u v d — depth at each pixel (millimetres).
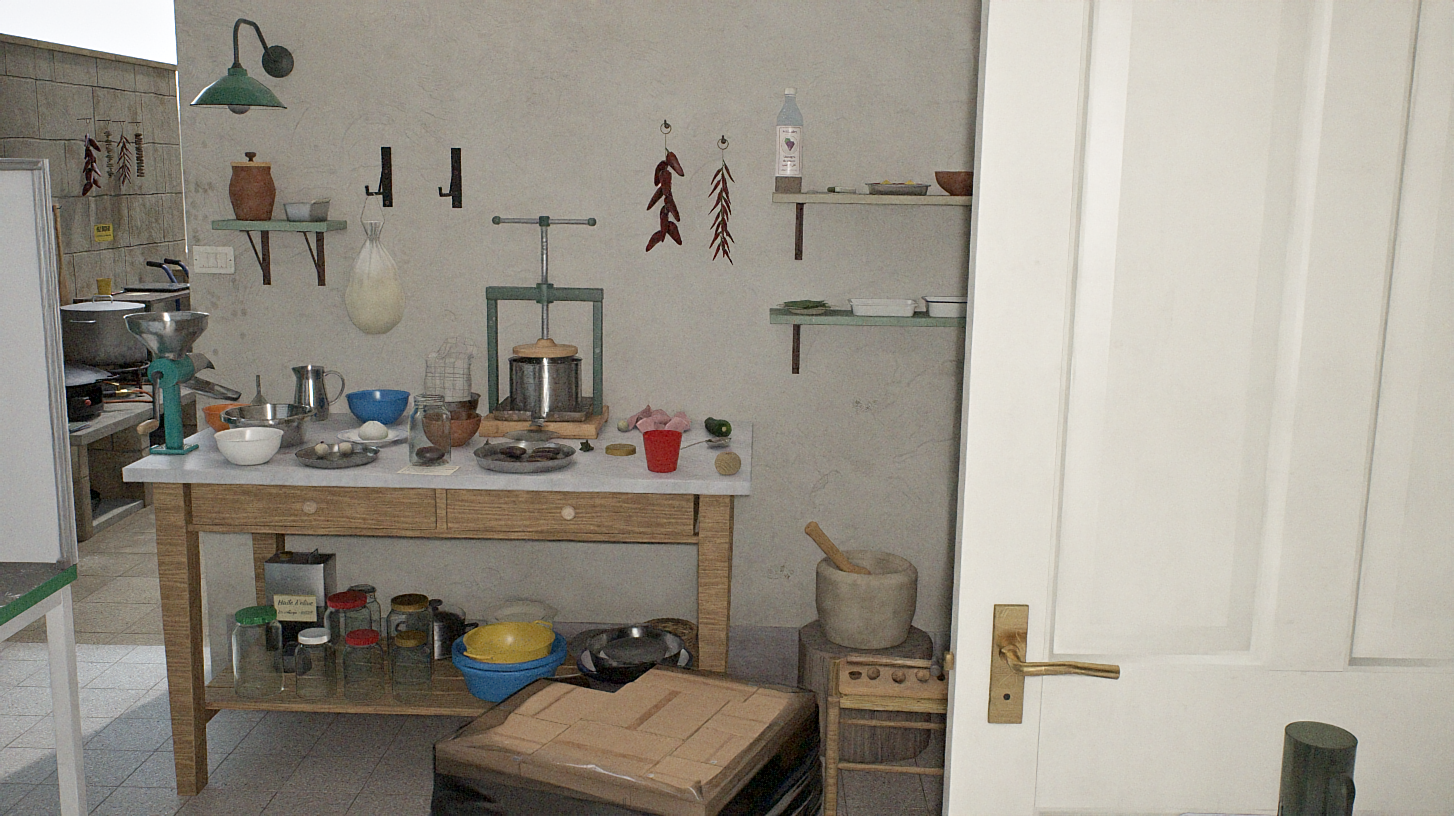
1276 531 1543
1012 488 1528
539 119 3699
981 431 1516
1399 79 1449
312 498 3172
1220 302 1495
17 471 2472
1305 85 1461
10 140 6042
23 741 3605
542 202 3740
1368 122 1457
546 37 3658
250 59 3691
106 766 3464
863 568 3631
